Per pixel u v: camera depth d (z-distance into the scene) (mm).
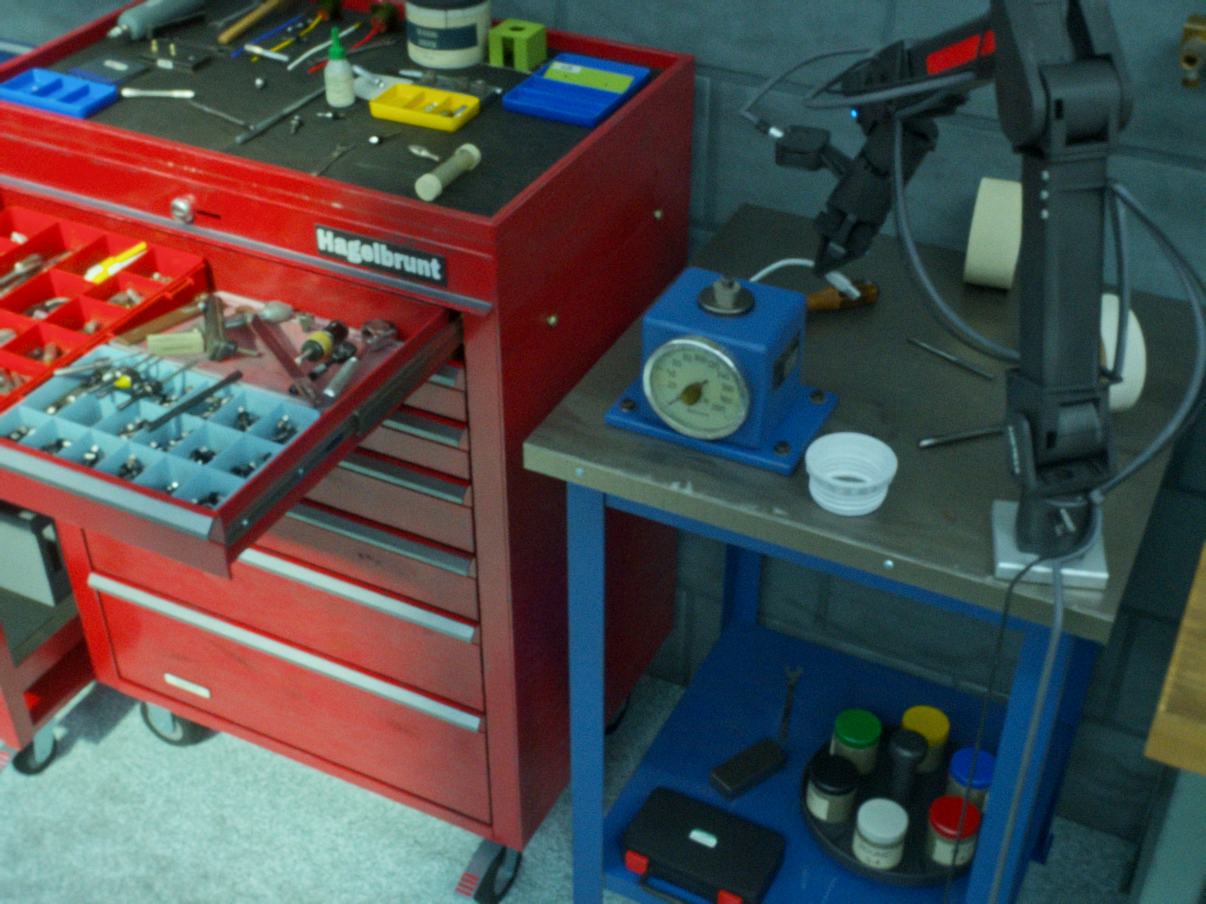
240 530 1274
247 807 2201
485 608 1728
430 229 1466
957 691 2083
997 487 1414
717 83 1811
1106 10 1193
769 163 1836
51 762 2269
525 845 1956
